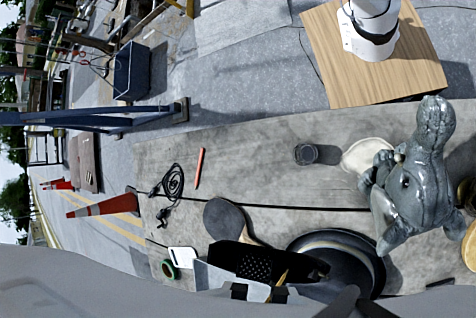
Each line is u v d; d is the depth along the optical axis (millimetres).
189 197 660
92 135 2951
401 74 417
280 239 488
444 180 145
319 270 140
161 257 794
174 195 697
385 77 445
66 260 59
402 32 392
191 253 667
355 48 454
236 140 543
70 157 4124
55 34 3267
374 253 353
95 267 64
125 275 65
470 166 235
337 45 509
